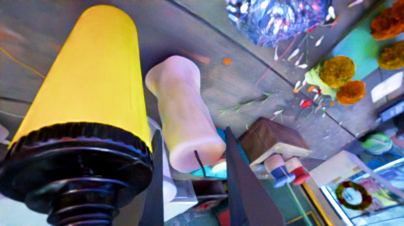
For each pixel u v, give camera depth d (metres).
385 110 0.486
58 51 0.152
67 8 0.131
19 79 0.159
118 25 0.114
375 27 0.217
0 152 0.216
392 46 0.278
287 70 0.261
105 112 0.058
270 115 0.341
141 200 0.104
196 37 0.185
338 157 0.757
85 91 0.061
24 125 0.052
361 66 0.301
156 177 0.130
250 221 0.094
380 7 0.214
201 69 0.217
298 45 0.230
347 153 0.749
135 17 0.153
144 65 0.192
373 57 0.291
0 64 0.146
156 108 0.244
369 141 0.667
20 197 0.056
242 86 0.260
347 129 0.558
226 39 0.196
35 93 0.173
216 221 2.566
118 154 0.054
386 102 0.485
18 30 0.133
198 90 0.179
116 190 0.058
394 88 0.423
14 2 0.121
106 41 0.091
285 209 2.350
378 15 0.221
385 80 0.379
